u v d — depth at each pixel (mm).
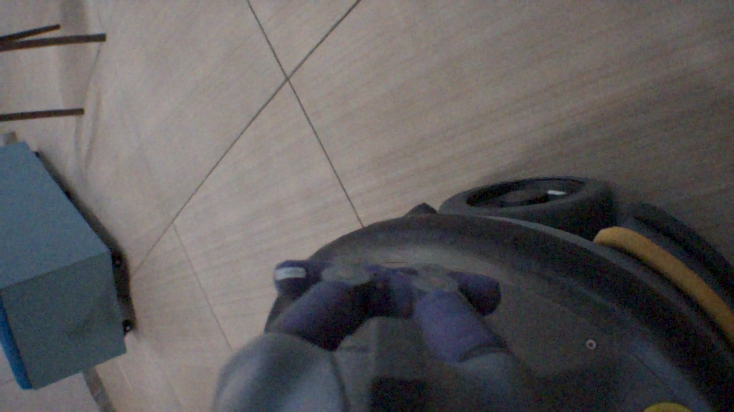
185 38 1003
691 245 370
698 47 402
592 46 482
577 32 489
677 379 254
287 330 177
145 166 1288
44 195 1760
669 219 383
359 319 218
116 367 2162
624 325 276
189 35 990
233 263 1087
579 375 303
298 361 150
